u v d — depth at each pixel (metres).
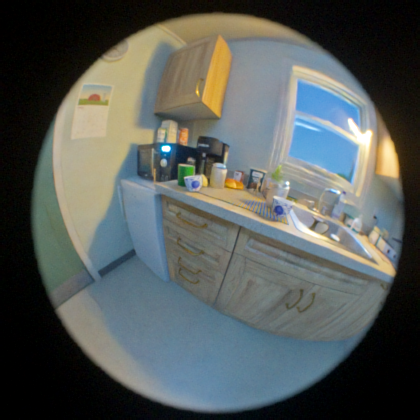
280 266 0.372
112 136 0.528
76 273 0.412
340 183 0.579
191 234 0.530
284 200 0.386
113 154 0.596
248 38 0.322
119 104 0.444
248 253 0.418
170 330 0.554
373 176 0.333
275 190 0.417
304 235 0.287
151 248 0.744
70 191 0.352
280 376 0.244
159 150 0.610
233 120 0.766
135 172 0.838
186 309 0.735
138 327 0.485
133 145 0.722
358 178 0.463
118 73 0.263
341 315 0.259
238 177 0.739
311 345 0.402
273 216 0.366
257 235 0.379
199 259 0.566
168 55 0.449
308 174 0.648
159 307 0.686
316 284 0.318
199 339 0.544
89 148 0.401
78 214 0.443
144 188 0.591
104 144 0.497
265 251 0.386
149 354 0.344
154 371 0.245
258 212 0.372
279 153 0.701
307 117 0.552
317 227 0.584
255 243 0.394
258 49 0.383
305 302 0.358
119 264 0.872
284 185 0.391
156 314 0.628
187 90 0.543
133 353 0.297
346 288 0.242
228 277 0.513
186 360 0.387
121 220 0.834
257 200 0.516
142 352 0.336
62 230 0.315
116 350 0.245
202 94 0.518
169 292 0.829
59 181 0.246
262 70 0.492
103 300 0.511
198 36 0.343
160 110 0.684
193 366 0.357
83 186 0.446
